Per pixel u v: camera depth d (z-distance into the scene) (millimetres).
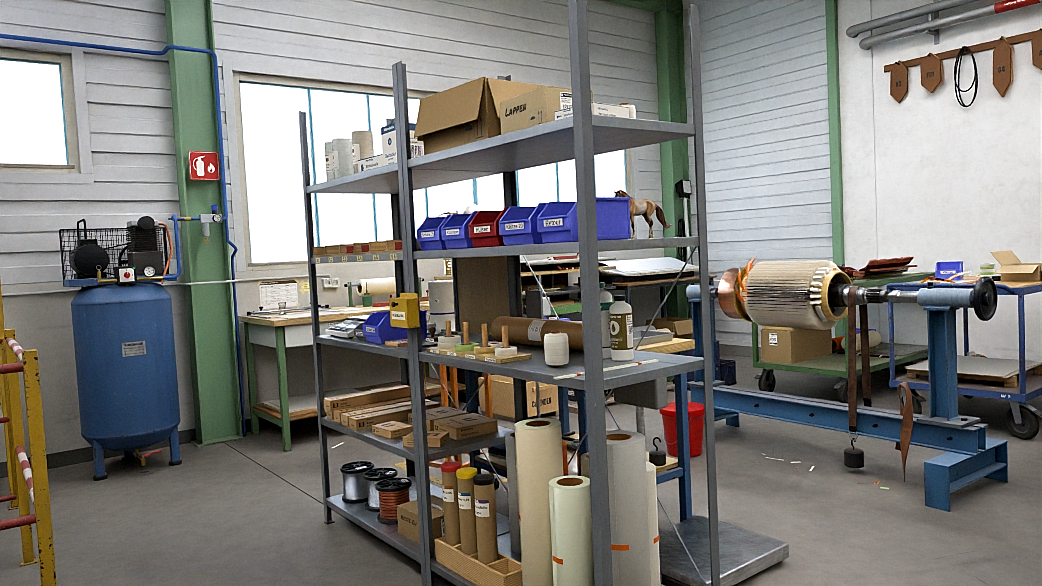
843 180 7019
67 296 4919
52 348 4869
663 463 3262
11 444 3269
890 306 4926
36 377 2299
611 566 2034
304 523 3615
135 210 5178
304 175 3512
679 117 8499
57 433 4890
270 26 5724
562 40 7556
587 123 1966
